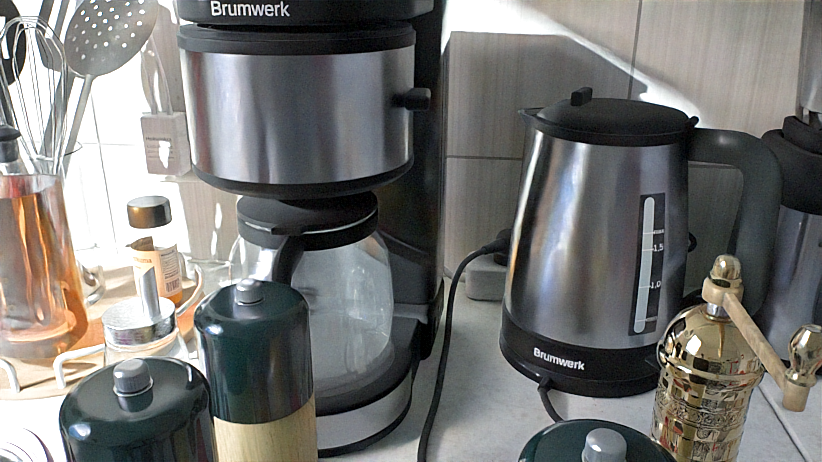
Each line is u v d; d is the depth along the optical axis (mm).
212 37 385
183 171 737
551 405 539
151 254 650
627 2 655
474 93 706
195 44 392
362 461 487
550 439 237
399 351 536
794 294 565
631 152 497
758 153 495
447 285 763
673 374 294
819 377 591
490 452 497
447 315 661
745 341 283
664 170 506
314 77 383
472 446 504
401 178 559
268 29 487
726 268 282
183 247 818
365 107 403
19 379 561
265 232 449
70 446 247
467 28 683
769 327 586
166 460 252
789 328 574
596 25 666
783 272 569
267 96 385
